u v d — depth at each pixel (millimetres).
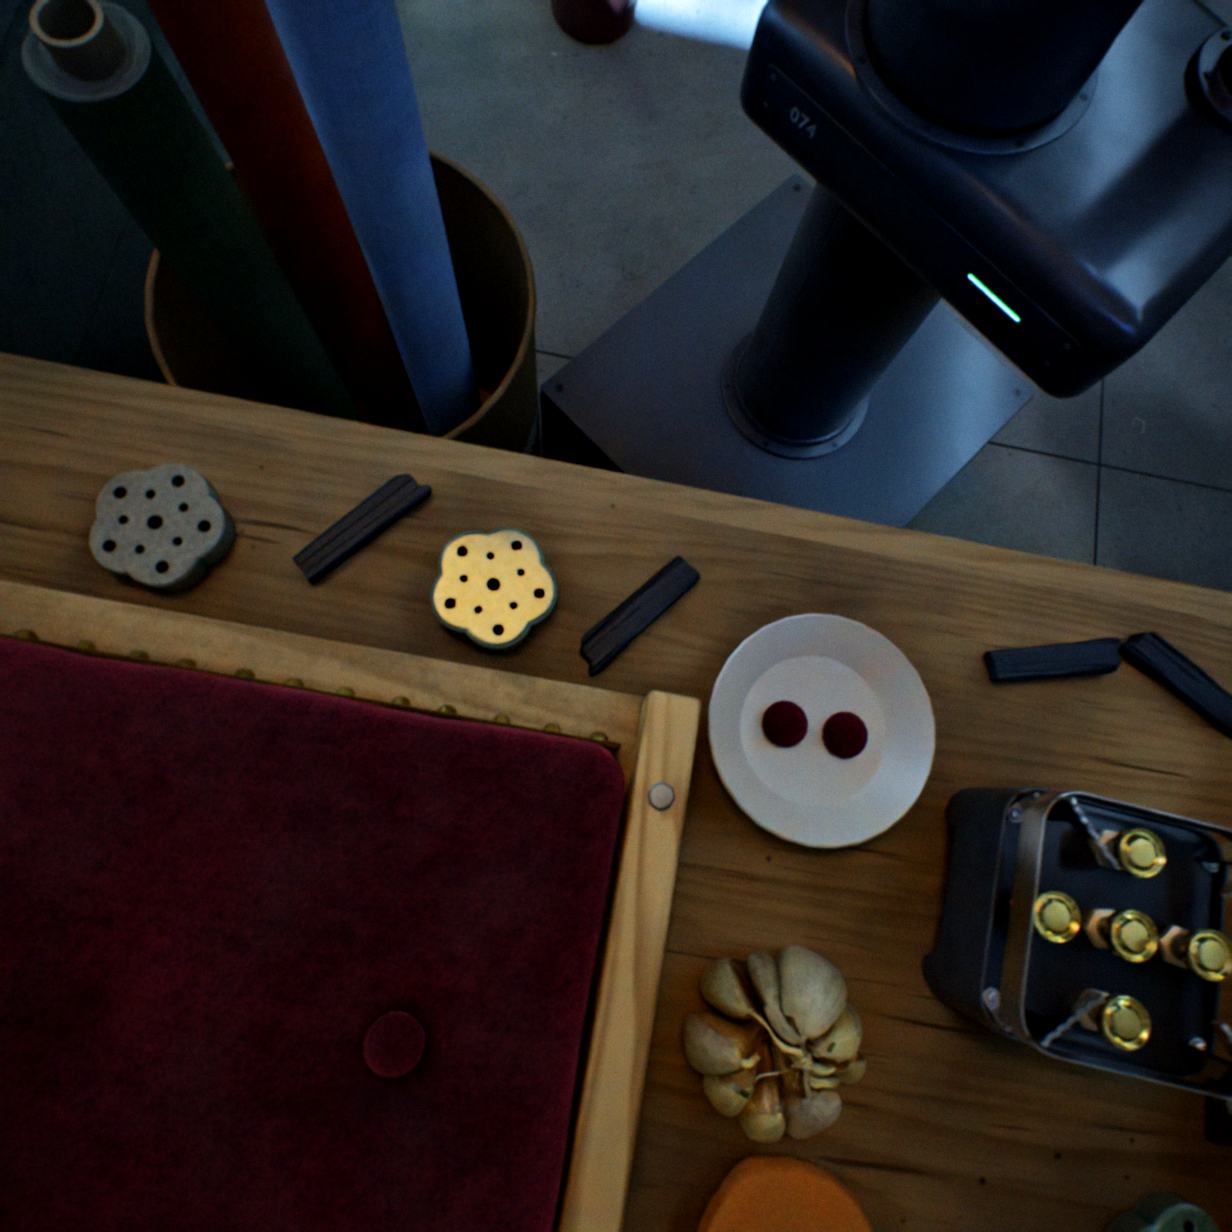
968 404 1045
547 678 425
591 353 1013
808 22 503
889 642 422
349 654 401
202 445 435
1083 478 1378
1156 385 1429
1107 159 500
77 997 326
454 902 333
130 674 350
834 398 887
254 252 622
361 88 502
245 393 992
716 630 438
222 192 562
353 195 596
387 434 445
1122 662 455
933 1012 407
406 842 336
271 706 349
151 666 357
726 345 1032
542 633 430
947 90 469
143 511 408
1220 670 460
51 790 326
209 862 326
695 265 1052
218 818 330
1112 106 509
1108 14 420
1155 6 529
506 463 448
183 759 335
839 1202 365
